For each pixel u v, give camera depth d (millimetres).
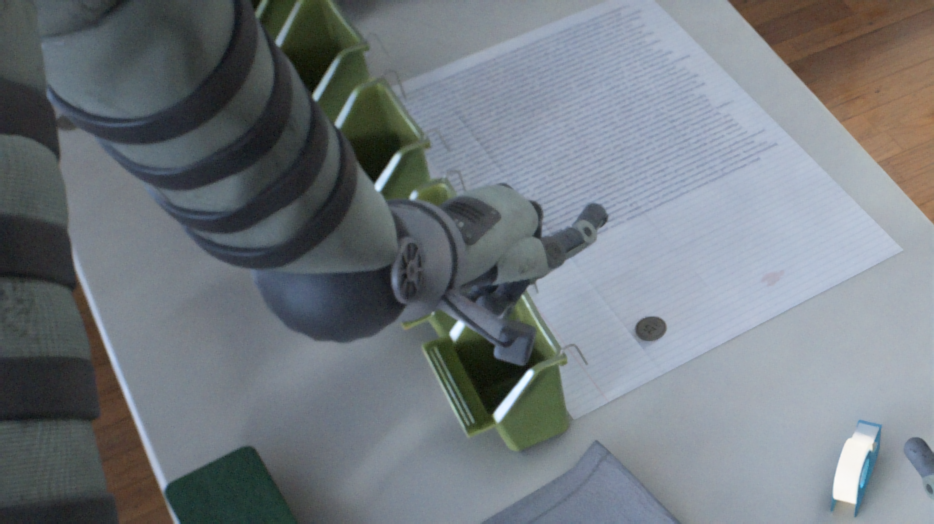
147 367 1081
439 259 764
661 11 1362
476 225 852
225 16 543
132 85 521
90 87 514
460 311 775
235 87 553
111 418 1969
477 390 1024
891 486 1030
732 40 1339
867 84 2444
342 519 1001
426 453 1038
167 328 1105
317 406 1062
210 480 980
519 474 1029
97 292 1127
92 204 1187
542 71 1304
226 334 1103
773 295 1140
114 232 1168
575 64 1311
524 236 888
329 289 697
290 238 633
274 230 624
